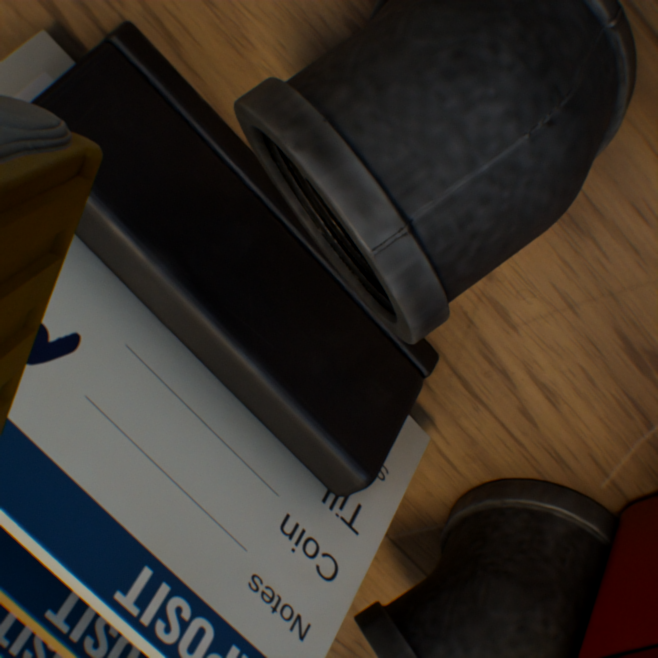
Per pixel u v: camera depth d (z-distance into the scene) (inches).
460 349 13.43
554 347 12.90
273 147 10.23
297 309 12.28
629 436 13.28
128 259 11.31
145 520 10.83
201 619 10.82
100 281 11.52
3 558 10.98
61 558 10.10
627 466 13.58
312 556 12.01
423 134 8.74
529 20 9.18
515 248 9.57
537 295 12.54
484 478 14.61
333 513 12.43
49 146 2.80
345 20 11.33
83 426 10.77
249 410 12.06
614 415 13.17
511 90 8.81
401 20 9.22
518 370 13.30
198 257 11.63
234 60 12.11
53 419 10.58
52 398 10.65
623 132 10.95
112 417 11.02
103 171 11.22
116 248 11.28
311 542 12.07
